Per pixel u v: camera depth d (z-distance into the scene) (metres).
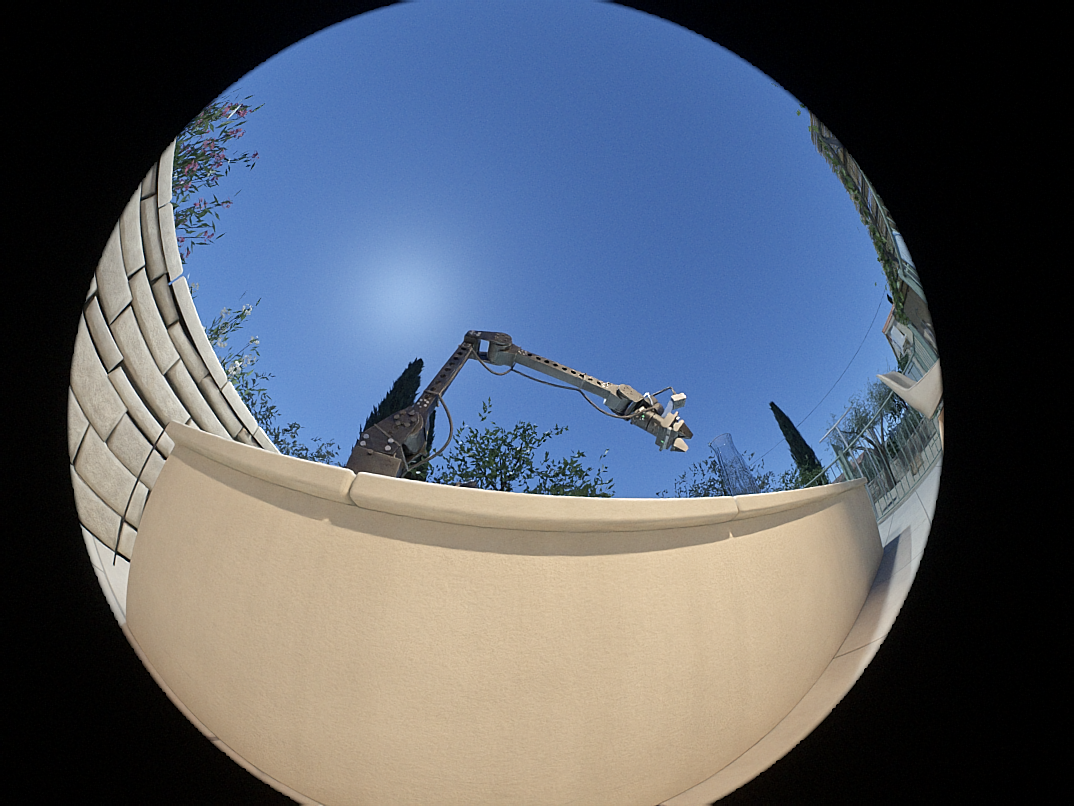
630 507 0.297
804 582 0.212
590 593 0.247
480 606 0.228
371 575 0.230
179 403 0.448
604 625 0.220
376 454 0.396
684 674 0.163
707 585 0.247
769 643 0.155
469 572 0.253
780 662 0.118
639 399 0.666
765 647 0.153
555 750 0.110
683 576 0.259
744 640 0.175
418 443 0.483
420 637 0.195
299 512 0.257
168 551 0.124
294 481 0.257
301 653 0.144
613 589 0.250
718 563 0.269
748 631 0.183
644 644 0.200
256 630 0.137
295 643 0.149
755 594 0.224
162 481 0.185
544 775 0.082
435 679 0.166
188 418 0.505
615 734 0.118
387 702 0.135
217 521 0.203
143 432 0.272
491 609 0.228
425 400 0.533
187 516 0.181
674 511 0.296
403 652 0.180
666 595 0.243
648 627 0.215
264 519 0.235
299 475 0.262
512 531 0.292
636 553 0.283
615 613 0.230
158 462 0.331
